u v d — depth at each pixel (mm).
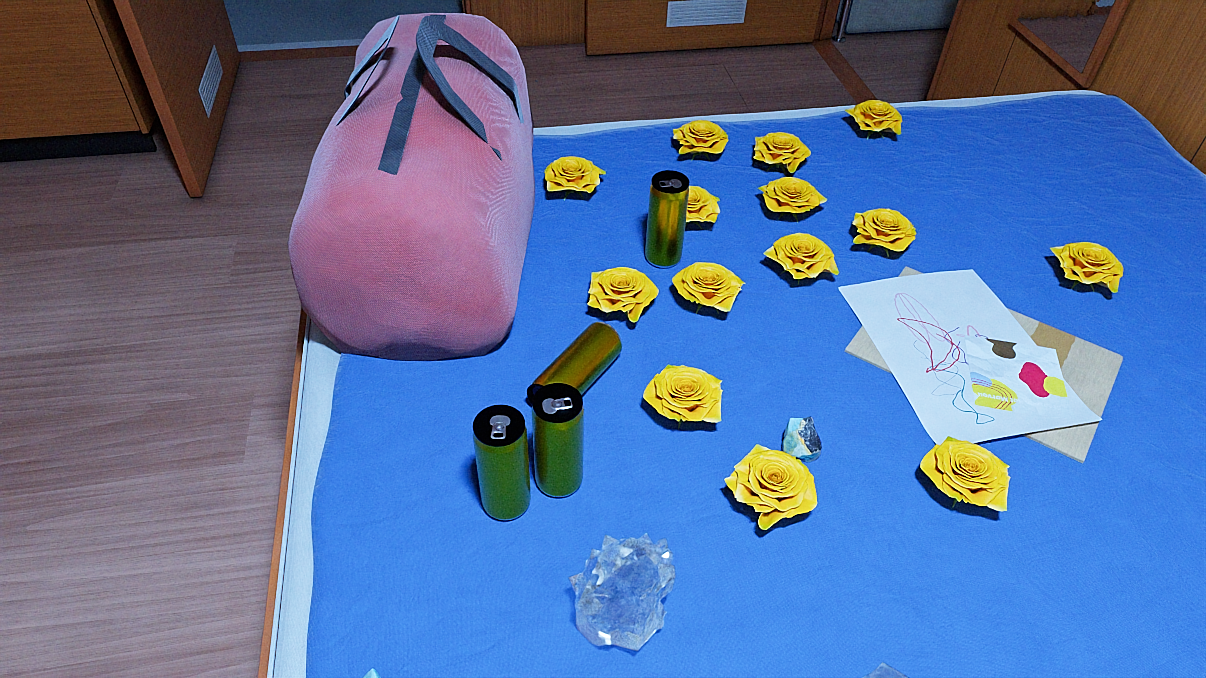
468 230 926
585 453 957
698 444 970
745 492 886
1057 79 1828
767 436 981
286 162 2437
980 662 794
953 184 1362
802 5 2942
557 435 831
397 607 818
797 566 861
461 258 936
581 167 1287
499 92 1127
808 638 807
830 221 1282
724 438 978
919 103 1569
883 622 820
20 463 1664
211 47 2520
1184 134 1520
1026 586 852
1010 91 1988
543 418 820
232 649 1408
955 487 885
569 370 978
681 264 1200
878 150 1429
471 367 1047
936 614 828
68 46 2162
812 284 1177
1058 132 1486
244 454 1694
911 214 1300
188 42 2307
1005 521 907
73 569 1505
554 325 1105
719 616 820
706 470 944
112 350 1889
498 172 1005
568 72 2866
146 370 1848
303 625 811
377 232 905
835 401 1023
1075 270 1153
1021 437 990
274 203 2295
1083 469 959
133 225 2210
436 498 909
